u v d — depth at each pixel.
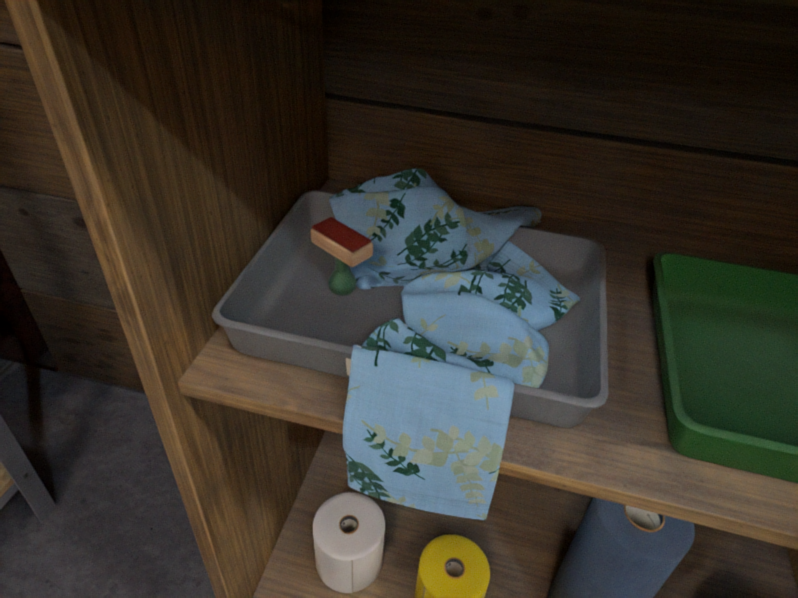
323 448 1.074
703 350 0.587
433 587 0.793
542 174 0.745
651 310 0.635
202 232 0.517
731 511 0.455
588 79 0.663
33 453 1.177
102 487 1.127
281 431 0.847
